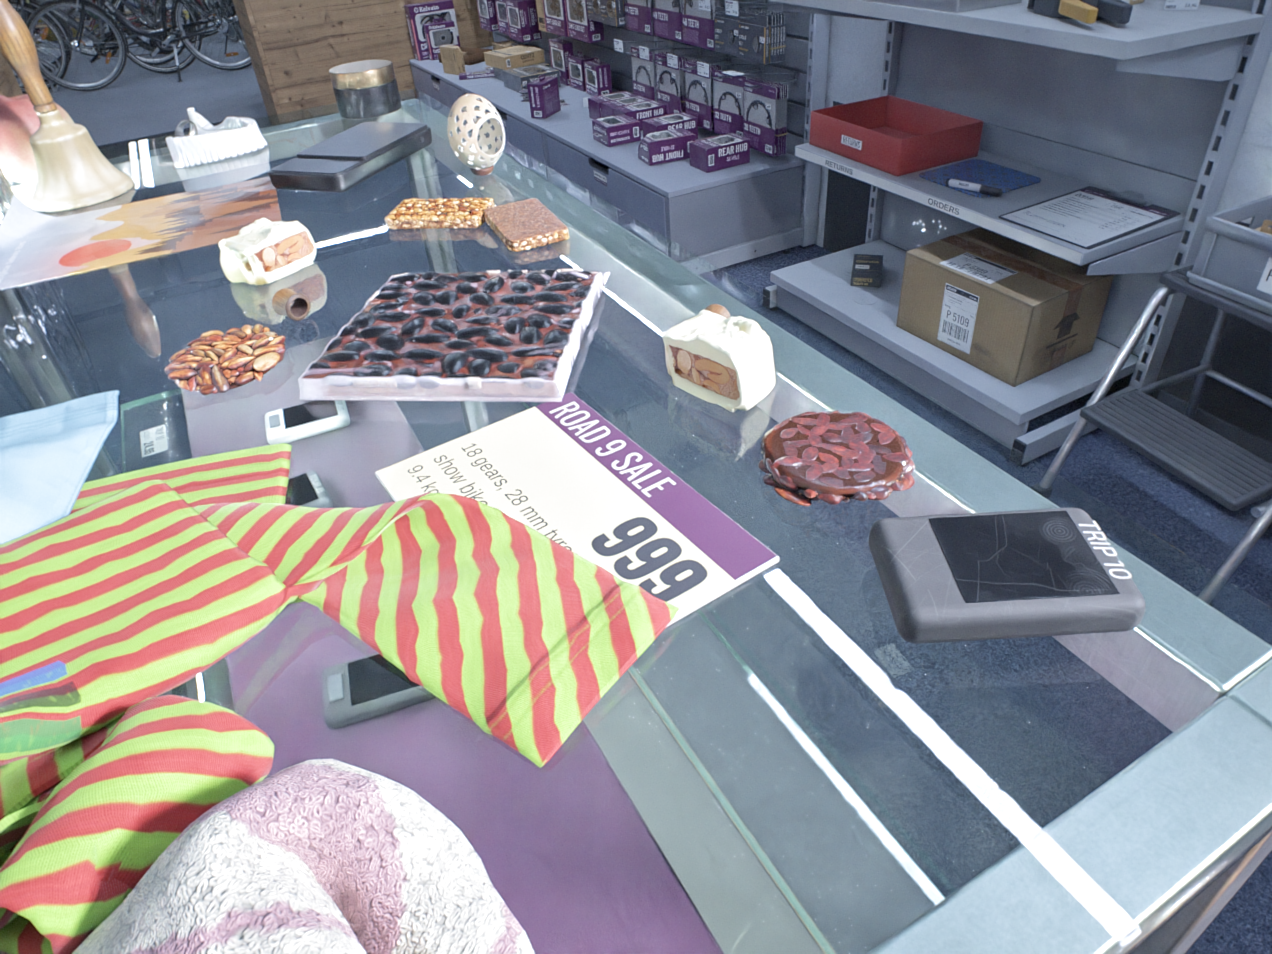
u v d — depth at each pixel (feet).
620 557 0.935
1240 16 4.754
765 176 8.860
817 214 9.424
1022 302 5.816
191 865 0.493
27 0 21.438
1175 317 6.075
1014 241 6.657
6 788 0.666
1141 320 5.192
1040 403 5.970
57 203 2.161
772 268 9.227
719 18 8.668
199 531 0.920
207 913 0.469
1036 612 0.772
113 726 0.735
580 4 11.405
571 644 0.820
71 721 0.693
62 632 0.781
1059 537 0.841
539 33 13.446
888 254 8.243
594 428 1.147
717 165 8.814
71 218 2.102
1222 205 5.558
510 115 11.694
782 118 8.515
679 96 9.965
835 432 1.058
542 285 1.485
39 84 2.082
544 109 11.013
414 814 0.569
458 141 2.041
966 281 6.187
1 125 2.248
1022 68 6.434
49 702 0.689
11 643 0.760
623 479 1.051
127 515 0.936
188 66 22.998
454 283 1.522
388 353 1.299
